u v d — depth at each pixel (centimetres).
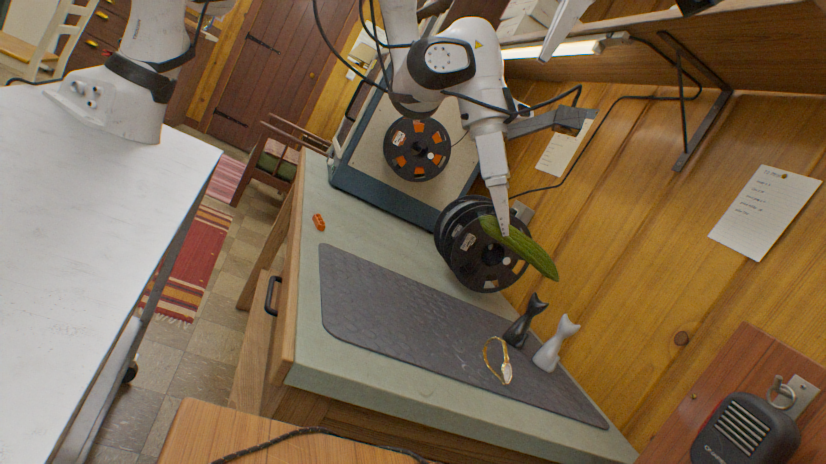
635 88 111.6
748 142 78.3
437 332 75.4
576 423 71.1
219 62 426.0
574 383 87.0
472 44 72.6
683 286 78.4
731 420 40.5
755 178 74.4
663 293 81.4
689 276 78.1
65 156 65.2
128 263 49.4
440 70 69.5
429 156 134.2
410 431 61.7
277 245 188.1
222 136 449.4
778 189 70.2
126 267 48.6
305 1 424.7
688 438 47.0
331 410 57.6
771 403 39.9
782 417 37.8
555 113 72.7
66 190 56.6
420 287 92.8
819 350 57.1
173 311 168.6
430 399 55.4
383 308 73.0
